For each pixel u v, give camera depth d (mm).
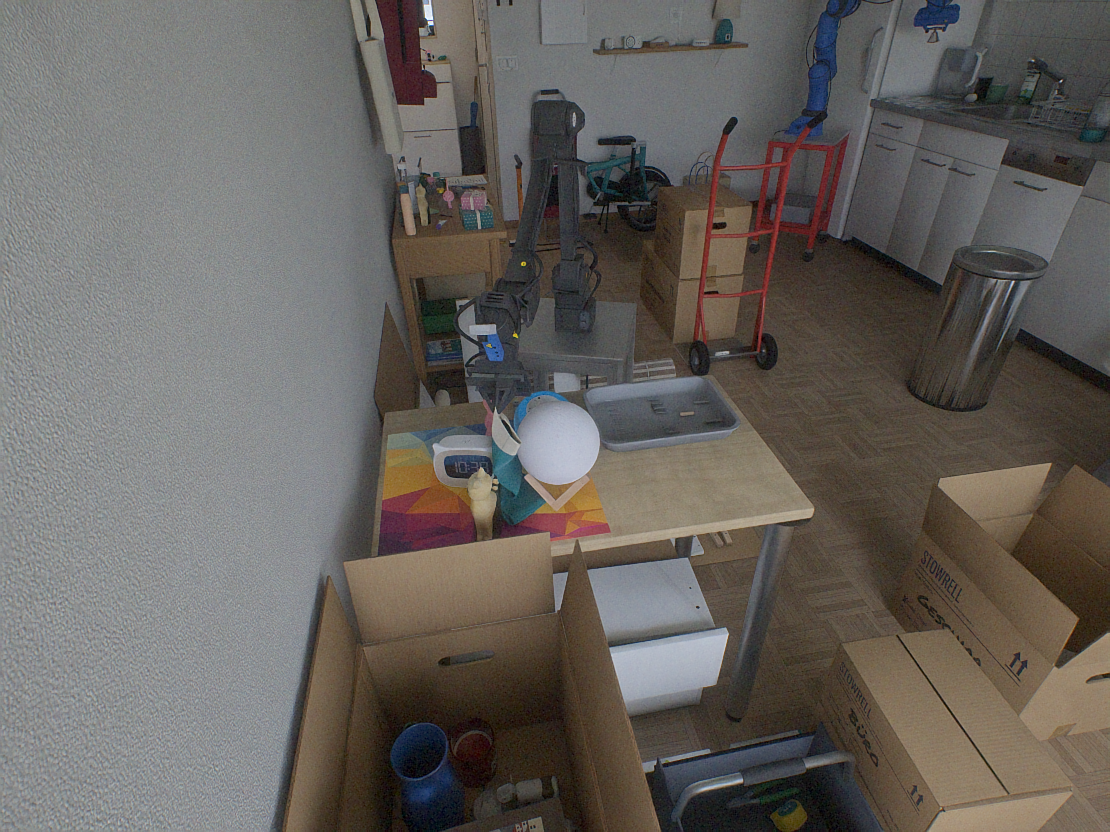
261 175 843
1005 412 2574
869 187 3893
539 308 1762
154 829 425
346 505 1102
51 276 386
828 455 2368
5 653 317
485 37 4364
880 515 2095
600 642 785
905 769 1075
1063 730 1461
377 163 2300
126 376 454
